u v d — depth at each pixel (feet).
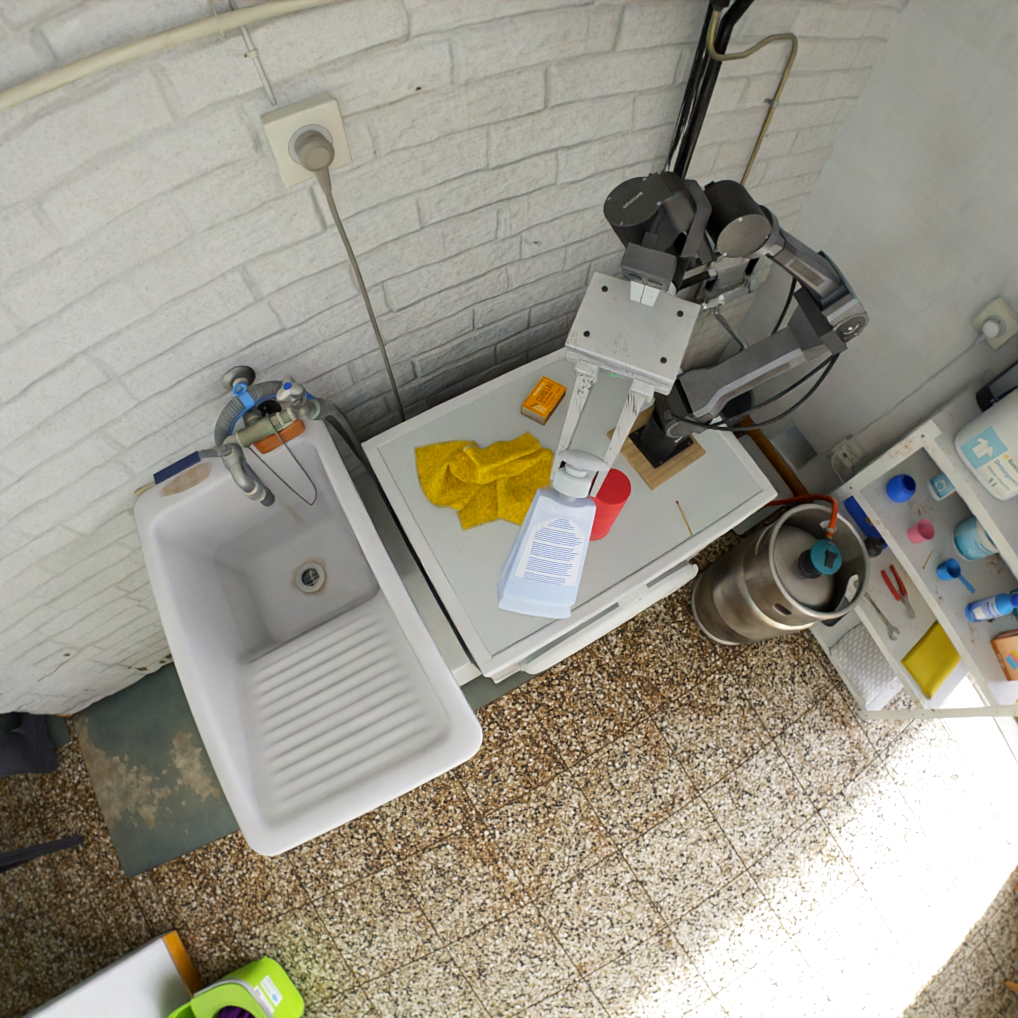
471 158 2.147
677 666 5.261
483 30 1.613
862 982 3.846
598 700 5.122
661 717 5.057
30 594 2.805
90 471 2.385
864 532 4.600
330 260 2.239
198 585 2.858
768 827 4.593
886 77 2.653
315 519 3.648
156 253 1.704
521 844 4.552
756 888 4.344
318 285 2.321
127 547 3.094
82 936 3.794
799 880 4.355
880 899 4.210
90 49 1.009
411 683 2.544
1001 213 2.495
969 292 2.992
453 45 1.617
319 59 1.422
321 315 2.513
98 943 3.790
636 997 3.920
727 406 6.315
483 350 3.566
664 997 3.913
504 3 1.550
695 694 5.147
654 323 1.495
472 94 1.852
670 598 5.542
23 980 3.470
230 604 3.112
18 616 2.904
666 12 1.836
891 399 4.124
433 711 2.425
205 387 2.436
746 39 2.157
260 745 2.410
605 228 3.041
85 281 1.599
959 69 2.208
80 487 2.412
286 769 2.297
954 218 2.814
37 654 3.374
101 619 3.571
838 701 5.095
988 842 4.357
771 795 4.723
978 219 2.660
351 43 1.429
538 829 4.613
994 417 2.571
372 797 2.167
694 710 5.083
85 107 1.130
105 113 1.183
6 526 2.259
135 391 2.182
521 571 1.561
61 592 3.005
